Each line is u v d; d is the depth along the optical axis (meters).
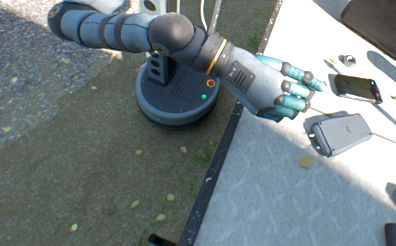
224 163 0.372
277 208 0.350
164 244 0.408
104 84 1.353
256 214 0.338
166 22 0.310
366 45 0.689
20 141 1.075
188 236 0.294
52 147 1.093
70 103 1.237
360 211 0.379
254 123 0.431
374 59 0.655
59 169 1.046
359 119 0.471
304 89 0.327
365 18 0.671
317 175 0.399
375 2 0.636
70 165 1.066
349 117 0.467
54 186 1.005
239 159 0.382
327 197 0.380
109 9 0.459
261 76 0.316
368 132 0.456
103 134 1.184
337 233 0.350
